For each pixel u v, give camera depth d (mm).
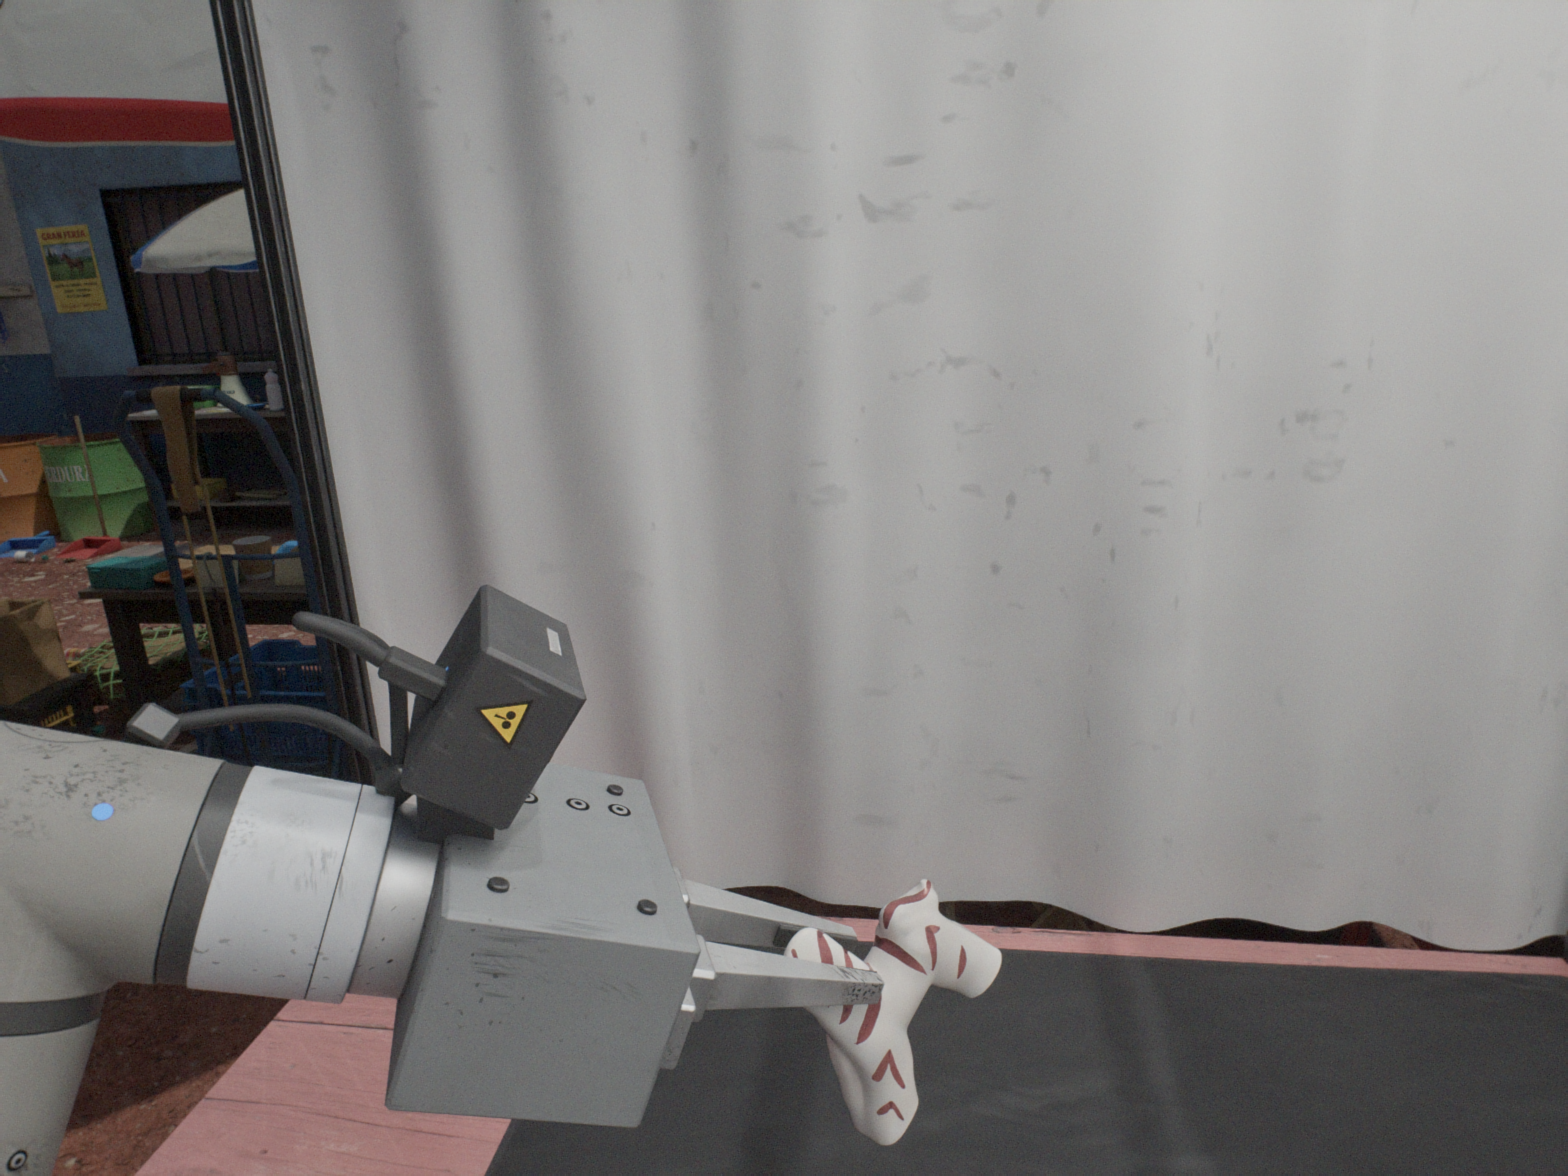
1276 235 667
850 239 705
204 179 6007
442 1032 269
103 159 6060
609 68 695
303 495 781
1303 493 706
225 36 687
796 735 828
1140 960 775
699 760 851
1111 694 762
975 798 832
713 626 824
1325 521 709
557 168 711
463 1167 620
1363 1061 669
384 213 759
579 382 757
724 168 706
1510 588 690
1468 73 626
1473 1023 698
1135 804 778
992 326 719
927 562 772
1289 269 670
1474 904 760
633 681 822
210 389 2098
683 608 812
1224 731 775
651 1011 285
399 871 290
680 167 720
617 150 709
